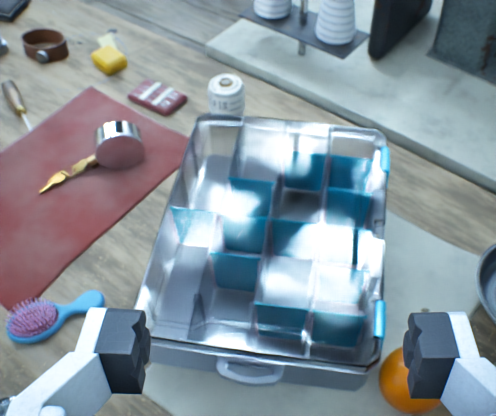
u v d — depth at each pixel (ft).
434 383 0.463
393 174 2.783
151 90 3.149
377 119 3.032
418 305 2.322
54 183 2.774
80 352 0.456
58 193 2.754
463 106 3.093
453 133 2.958
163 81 3.274
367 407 2.059
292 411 2.061
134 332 0.473
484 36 3.103
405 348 0.505
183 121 3.054
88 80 3.307
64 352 2.228
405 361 0.503
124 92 3.224
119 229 2.611
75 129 3.033
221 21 8.153
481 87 3.197
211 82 2.924
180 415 2.058
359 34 3.165
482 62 3.240
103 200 2.716
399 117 3.040
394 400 1.921
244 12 3.328
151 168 2.839
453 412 0.462
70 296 2.392
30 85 3.302
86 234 2.589
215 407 2.077
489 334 2.228
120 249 2.541
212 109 2.981
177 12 8.346
